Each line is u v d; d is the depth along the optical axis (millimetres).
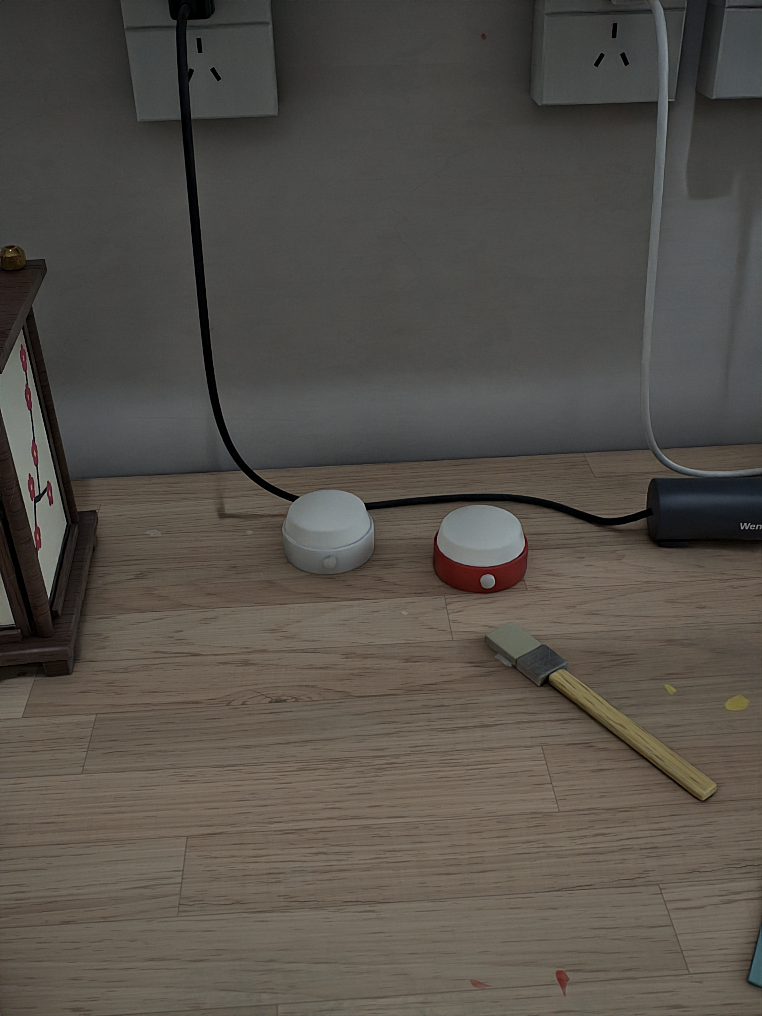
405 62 639
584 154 676
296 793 509
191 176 532
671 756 514
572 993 415
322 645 606
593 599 637
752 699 557
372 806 501
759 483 664
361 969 426
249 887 462
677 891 455
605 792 504
